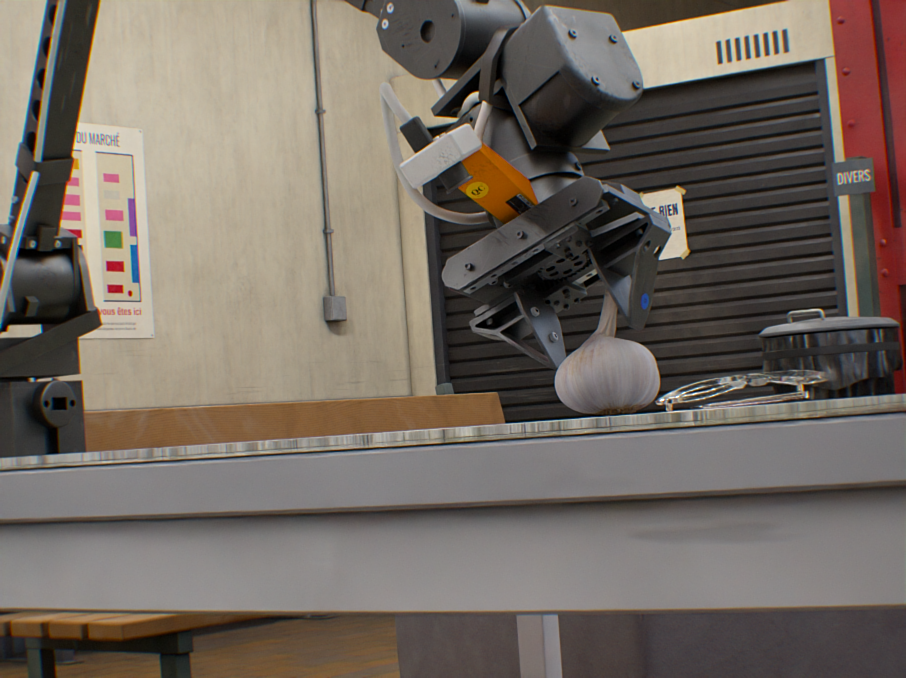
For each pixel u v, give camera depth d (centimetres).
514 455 61.6
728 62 814.3
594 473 59.9
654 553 59.8
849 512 56.1
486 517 63.4
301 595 67.9
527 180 112.7
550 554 62.0
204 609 70.5
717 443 57.5
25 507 74.6
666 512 59.6
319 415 431.3
